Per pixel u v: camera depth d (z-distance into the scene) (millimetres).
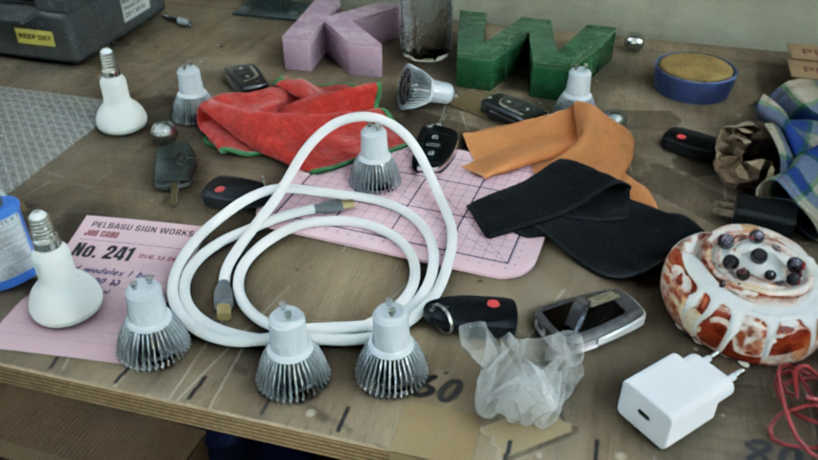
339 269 589
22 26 880
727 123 793
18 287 569
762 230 554
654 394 446
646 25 996
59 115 801
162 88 856
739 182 656
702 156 721
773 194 651
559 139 728
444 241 614
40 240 507
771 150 713
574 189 644
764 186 642
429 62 920
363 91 785
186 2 1094
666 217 599
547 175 661
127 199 669
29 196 672
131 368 497
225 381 493
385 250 603
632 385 453
